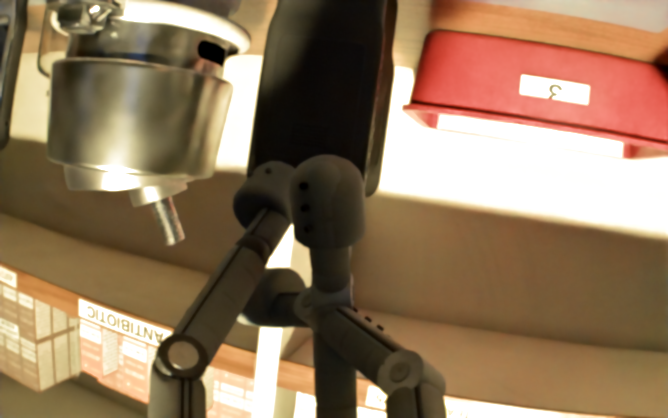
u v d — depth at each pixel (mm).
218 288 145
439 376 129
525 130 466
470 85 346
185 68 223
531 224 507
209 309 139
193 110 225
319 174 147
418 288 539
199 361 125
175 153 223
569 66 328
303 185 148
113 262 570
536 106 333
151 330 396
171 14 202
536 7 266
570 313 497
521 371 406
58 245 593
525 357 442
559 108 328
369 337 142
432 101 352
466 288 526
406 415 115
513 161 510
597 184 487
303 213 152
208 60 260
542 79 331
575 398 350
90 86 202
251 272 156
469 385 371
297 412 382
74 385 667
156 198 244
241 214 185
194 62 226
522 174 508
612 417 304
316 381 158
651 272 472
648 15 227
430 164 532
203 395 121
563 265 499
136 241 631
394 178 542
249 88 582
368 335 143
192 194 606
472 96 345
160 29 211
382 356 134
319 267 156
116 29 205
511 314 514
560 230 499
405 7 319
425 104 353
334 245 153
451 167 527
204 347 129
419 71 359
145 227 626
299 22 216
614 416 304
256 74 579
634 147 420
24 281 439
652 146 305
